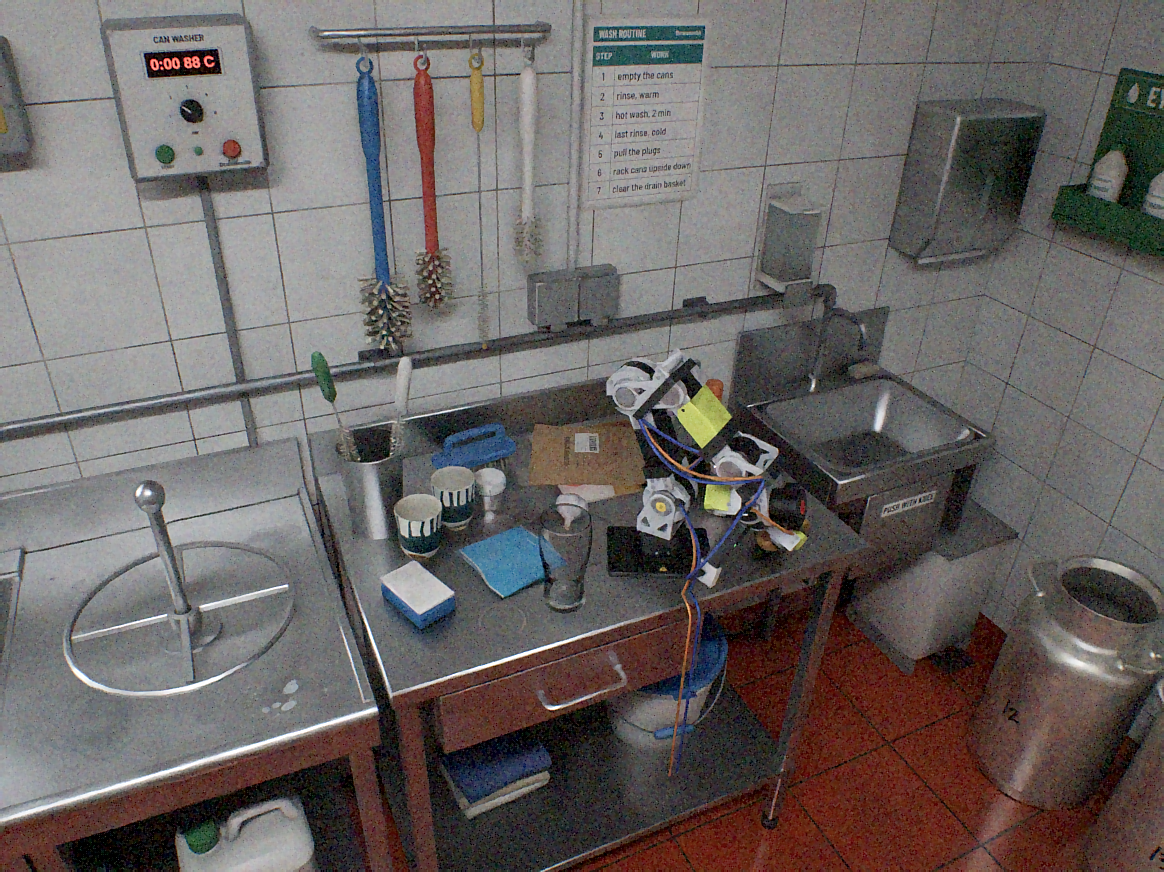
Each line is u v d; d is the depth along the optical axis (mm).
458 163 1493
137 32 1124
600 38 1484
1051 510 2208
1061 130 1965
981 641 2523
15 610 1356
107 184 1273
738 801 2050
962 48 1836
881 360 2224
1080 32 1868
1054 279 2067
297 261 1458
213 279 1412
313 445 1621
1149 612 1881
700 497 1631
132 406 1408
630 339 1843
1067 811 2030
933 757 2169
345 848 1745
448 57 1397
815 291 1938
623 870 1889
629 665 1410
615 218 1681
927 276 2143
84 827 1102
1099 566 1967
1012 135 1849
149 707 1199
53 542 1492
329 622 1362
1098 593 2044
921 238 1924
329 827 1786
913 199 1921
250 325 1477
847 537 1535
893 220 1999
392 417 1688
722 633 1883
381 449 1508
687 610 1383
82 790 1060
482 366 1719
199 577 1443
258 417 1567
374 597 1366
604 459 1721
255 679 1253
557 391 1803
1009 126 1831
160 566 1464
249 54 1197
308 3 1270
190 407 1502
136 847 1723
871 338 2142
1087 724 1871
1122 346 1937
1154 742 1688
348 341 1570
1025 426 2234
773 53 1647
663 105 1599
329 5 1283
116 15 1172
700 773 1857
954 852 1936
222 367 1492
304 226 1433
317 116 1356
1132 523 1999
